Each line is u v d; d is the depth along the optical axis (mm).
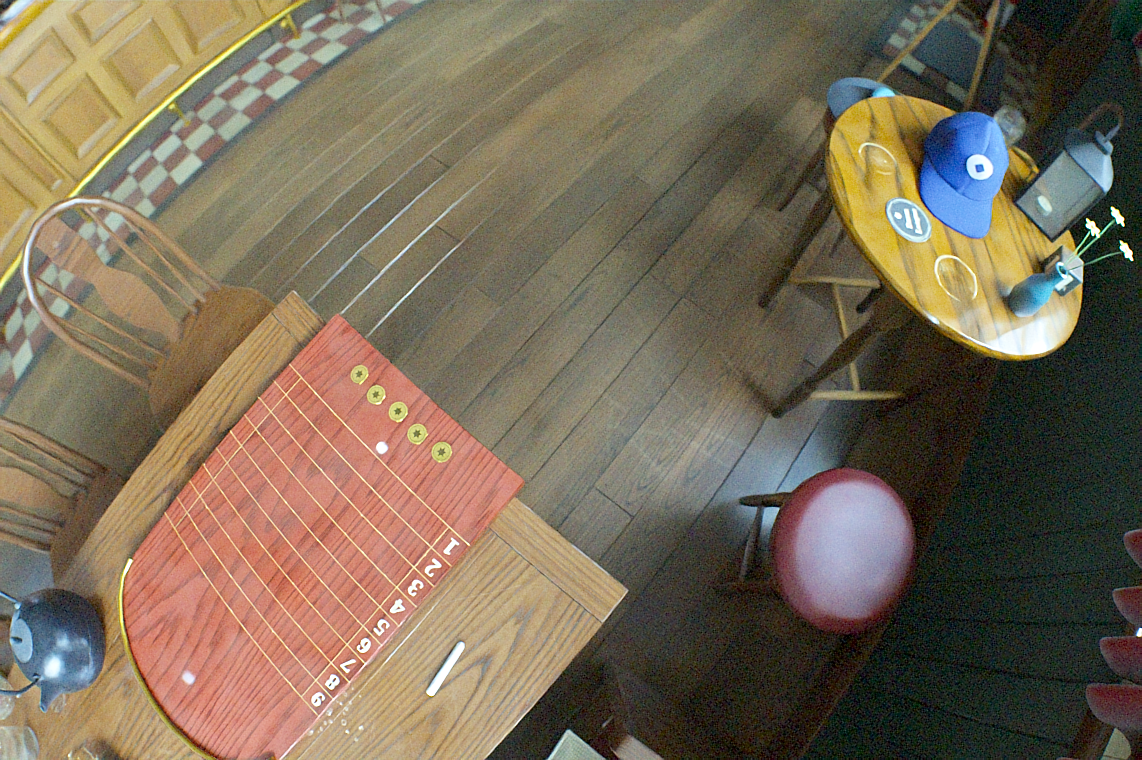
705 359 1450
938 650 783
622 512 1301
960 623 775
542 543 576
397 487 584
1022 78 2066
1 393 1493
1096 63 1234
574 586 557
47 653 401
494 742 491
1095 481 620
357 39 2140
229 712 477
